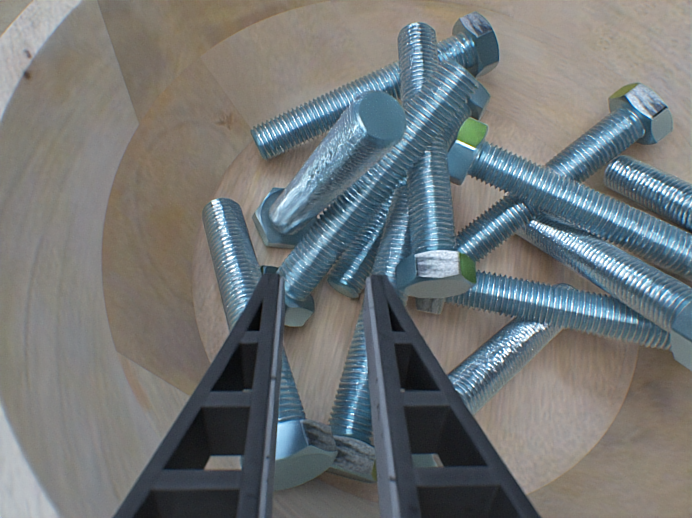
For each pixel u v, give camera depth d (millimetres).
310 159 167
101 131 178
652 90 208
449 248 185
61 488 114
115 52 183
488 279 202
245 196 236
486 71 238
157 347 173
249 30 220
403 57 214
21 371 126
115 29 182
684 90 222
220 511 89
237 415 99
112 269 171
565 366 225
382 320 118
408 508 83
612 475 182
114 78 183
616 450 190
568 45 240
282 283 128
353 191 191
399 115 136
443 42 233
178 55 202
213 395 99
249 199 237
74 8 170
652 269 180
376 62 252
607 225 201
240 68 223
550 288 197
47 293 145
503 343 196
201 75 211
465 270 178
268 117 239
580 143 218
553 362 227
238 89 225
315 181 168
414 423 103
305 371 212
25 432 117
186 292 200
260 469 87
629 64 231
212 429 102
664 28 222
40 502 110
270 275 129
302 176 176
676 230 197
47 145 160
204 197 219
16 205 147
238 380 114
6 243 140
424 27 216
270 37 227
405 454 91
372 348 115
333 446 153
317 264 198
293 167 250
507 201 223
